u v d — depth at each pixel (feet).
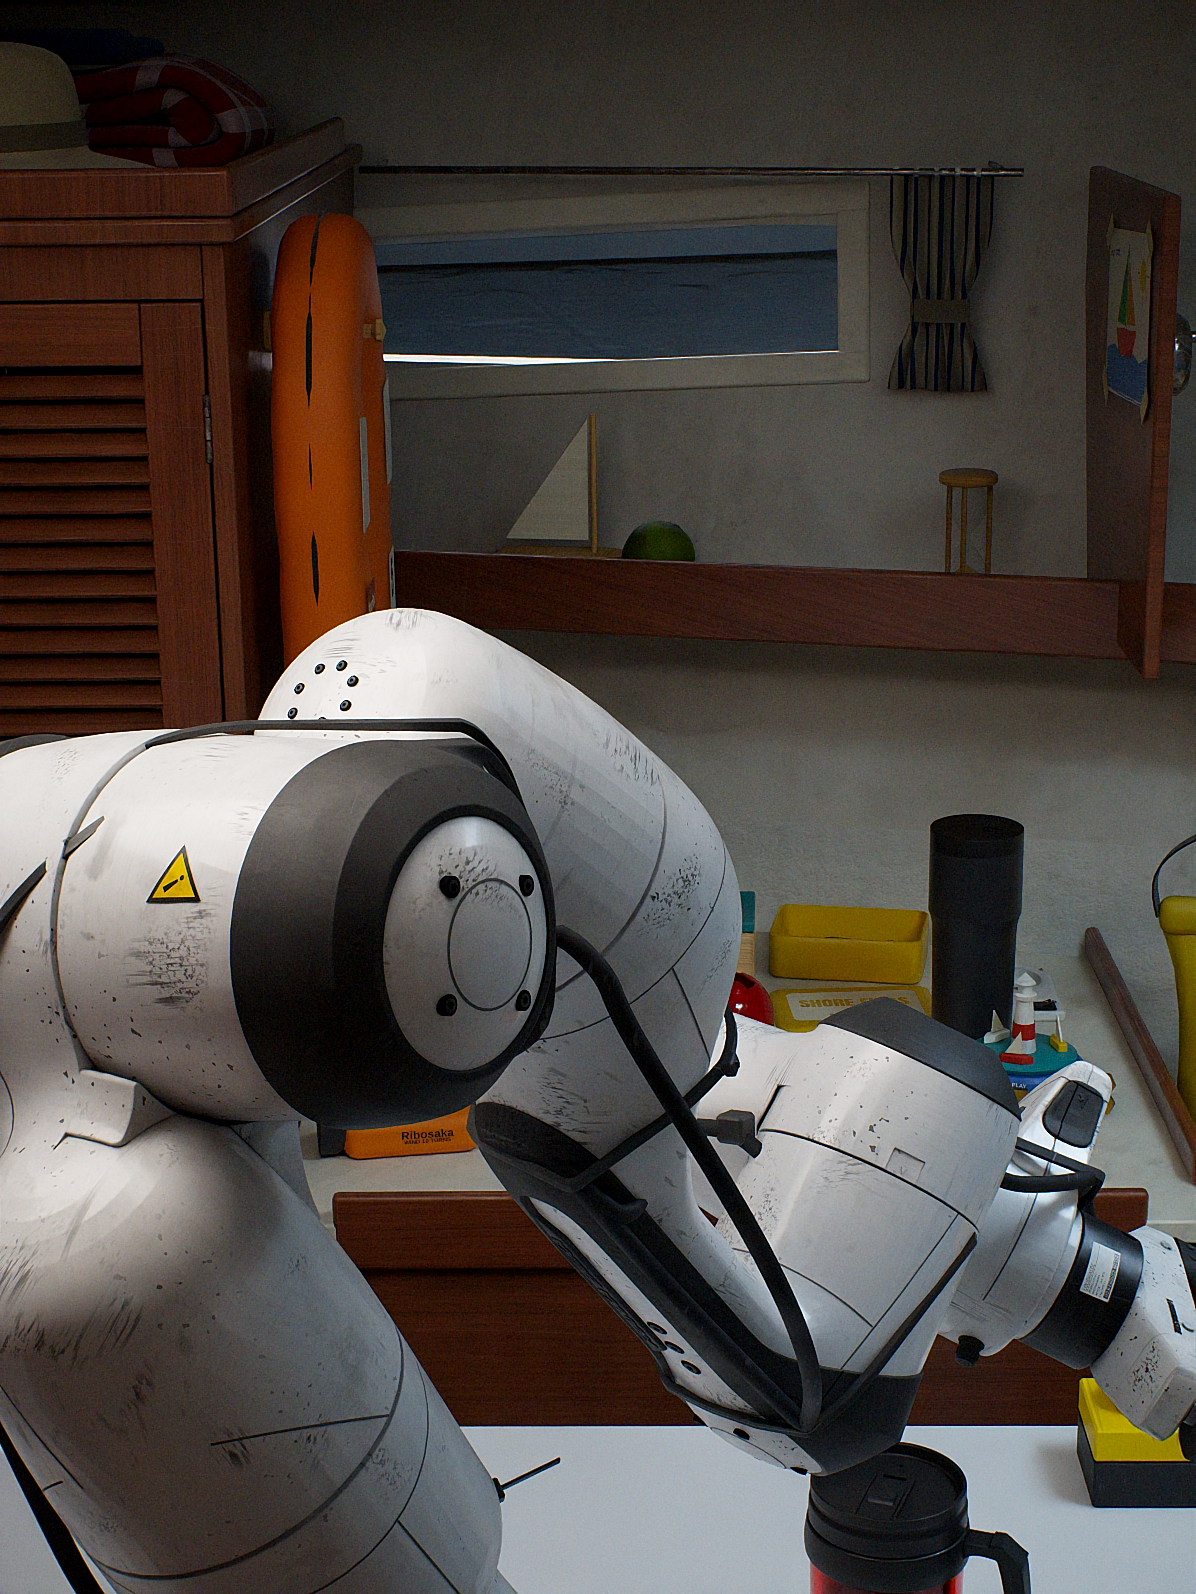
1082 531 8.887
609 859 2.830
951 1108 3.472
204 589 6.699
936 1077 3.476
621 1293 3.266
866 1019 3.547
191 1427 2.435
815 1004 8.525
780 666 9.211
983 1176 3.504
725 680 9.270
